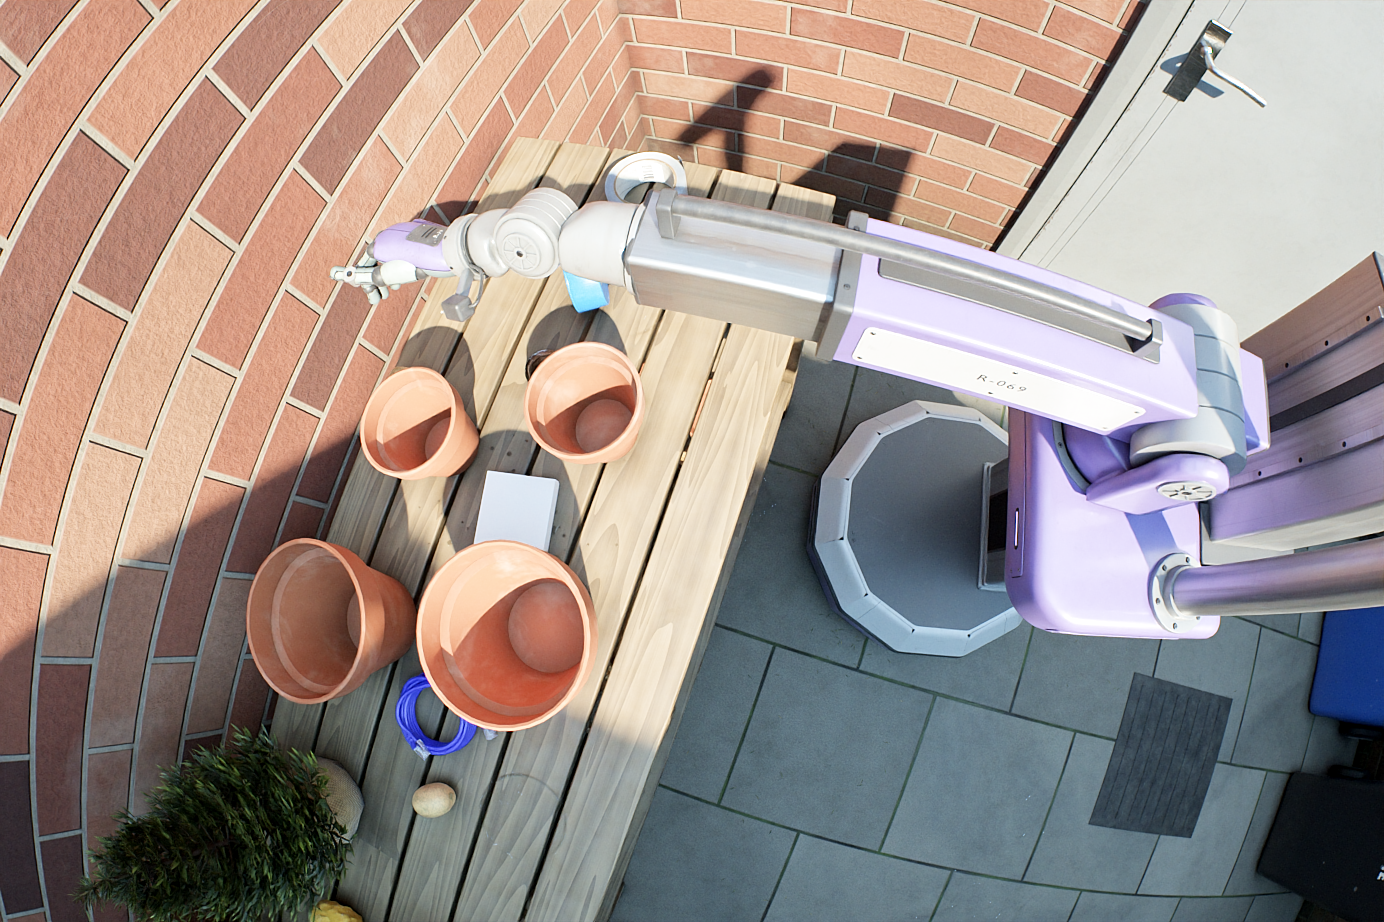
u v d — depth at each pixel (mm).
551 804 581
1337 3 266
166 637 469
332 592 618
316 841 459
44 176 226
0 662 256
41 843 266
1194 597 435
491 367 708
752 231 423
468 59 657
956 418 1226
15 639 276
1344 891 571
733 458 651
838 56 926
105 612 385
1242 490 446
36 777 281
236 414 515
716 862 1279
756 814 1300
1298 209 666
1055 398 414
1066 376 379
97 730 372
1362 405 278
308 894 569
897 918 1192
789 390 1270
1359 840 623
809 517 1459
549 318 716
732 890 1257
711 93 1132
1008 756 1263
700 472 651
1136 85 678
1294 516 364
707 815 1311
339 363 653
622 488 656
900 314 392
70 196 258
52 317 279
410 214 684
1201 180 776
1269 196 695
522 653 616
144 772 436
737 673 1388
